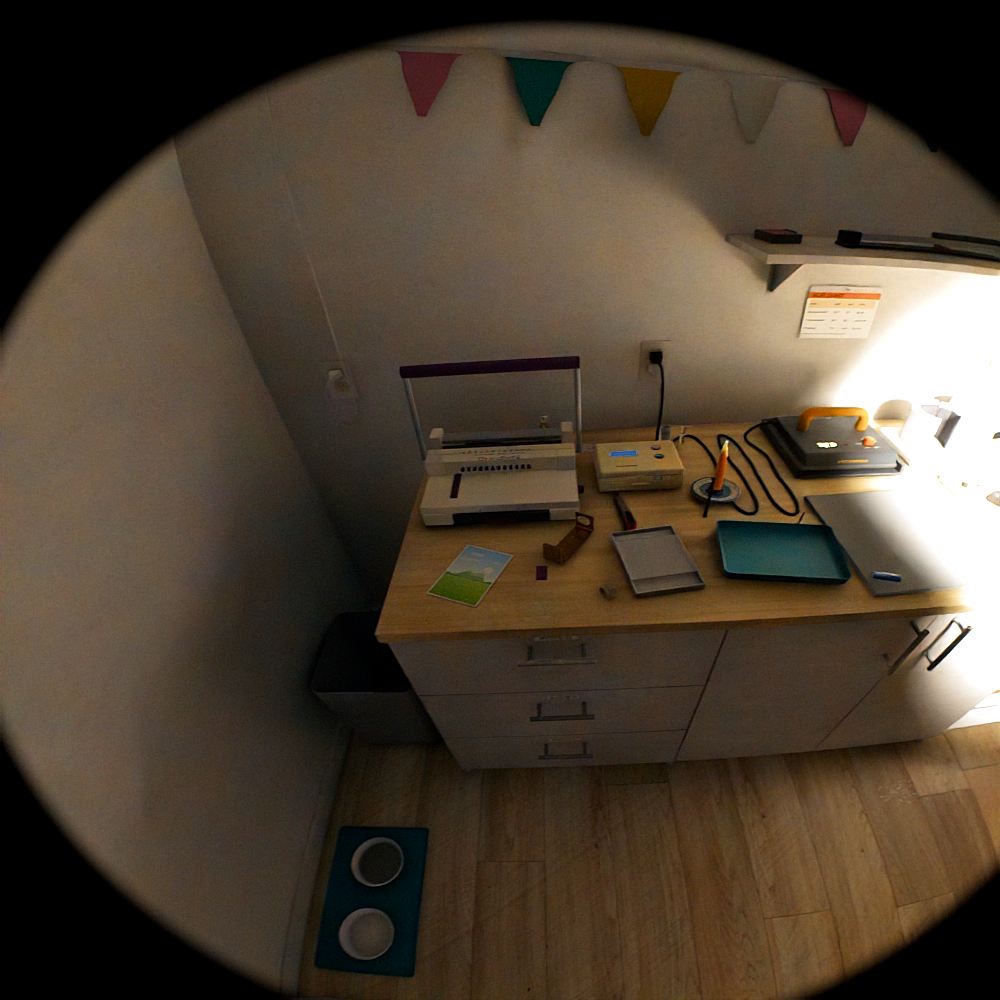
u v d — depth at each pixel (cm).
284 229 97.2
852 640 93.2
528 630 84.4
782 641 92.5
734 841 129.3
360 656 162.3
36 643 59.9
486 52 73.5
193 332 96.4
